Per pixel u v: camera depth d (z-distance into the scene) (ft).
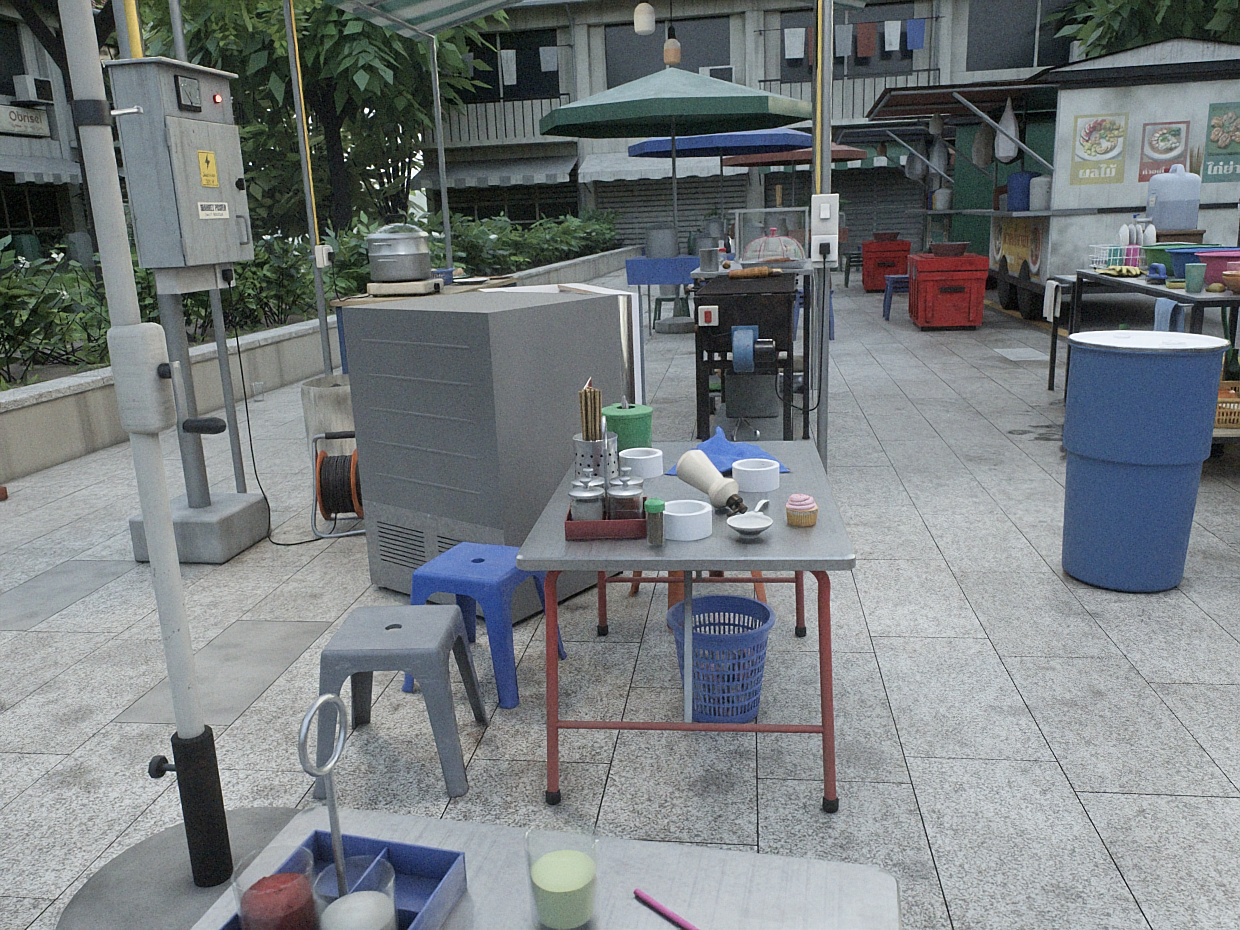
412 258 15.732
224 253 10.876
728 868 2.997
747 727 6.122
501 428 8.663
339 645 6.479
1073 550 9.600
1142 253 16.537
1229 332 15.211
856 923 2.746
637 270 27.787
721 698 7.108
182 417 4.559
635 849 3.105
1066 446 9.504
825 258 10.968
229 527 11.286
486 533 8.990
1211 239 26.417
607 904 2.863
